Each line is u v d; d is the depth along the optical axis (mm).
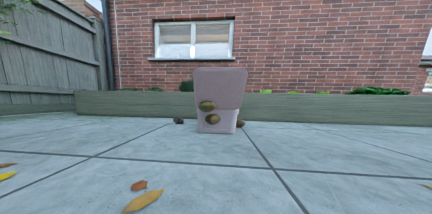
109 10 1601
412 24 1344
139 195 190
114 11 1598
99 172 247
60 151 341
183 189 205
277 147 407
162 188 206
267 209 170
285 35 1471
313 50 1472
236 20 1490
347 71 1479
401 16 1340
